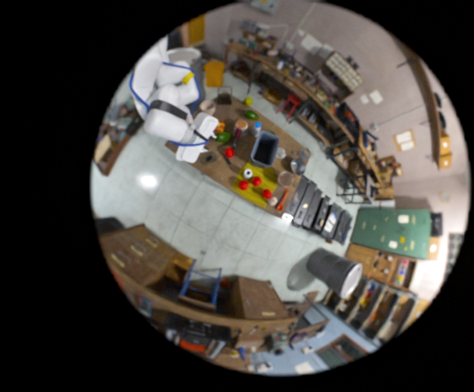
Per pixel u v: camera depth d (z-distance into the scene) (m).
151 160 0.827
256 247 1.373
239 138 0.624
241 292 0.842
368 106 1.277
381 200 2.272
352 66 0.779
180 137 0.209
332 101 1.308
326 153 2.253
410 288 0.651
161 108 0.122
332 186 2.214
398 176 2.025
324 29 0.498
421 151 1.111
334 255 1.523
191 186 1.091
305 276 1.679
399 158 1.645
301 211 1.200
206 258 1.048
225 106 0.591
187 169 1.080
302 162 0.775
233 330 0.379
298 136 1.934
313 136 2.130
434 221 0.794
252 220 1.402
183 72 0.182
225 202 1.272
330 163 2.274
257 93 1.640
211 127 0.308
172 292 0.616
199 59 0.467
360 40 0.438
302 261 1.683
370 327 0.665
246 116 0.609
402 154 1.518
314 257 1.672
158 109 0.117
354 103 1.388
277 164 0.725
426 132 0.801
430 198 1.161
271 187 0.686
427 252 0.686
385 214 1.885
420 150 1.117
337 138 2.233
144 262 0.369
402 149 1.432
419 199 1.435
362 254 1.869
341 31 0.438
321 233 1.318
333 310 1.508
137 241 0.451
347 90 1.189
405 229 1.300
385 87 0.823
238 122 0.554
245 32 0.715
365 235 2.080
